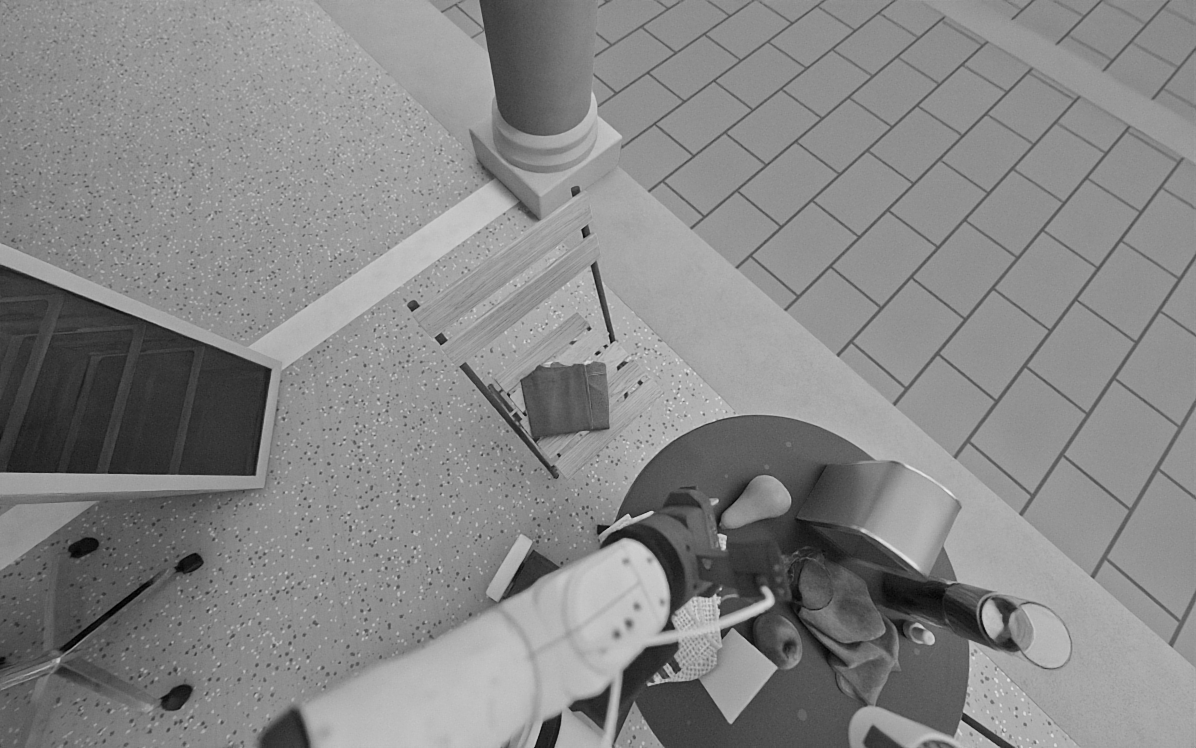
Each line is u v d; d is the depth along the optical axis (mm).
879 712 358
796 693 553
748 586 315
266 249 1589
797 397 1435
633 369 981
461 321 1506
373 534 1270
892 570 517
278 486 1311
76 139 1745
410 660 194
